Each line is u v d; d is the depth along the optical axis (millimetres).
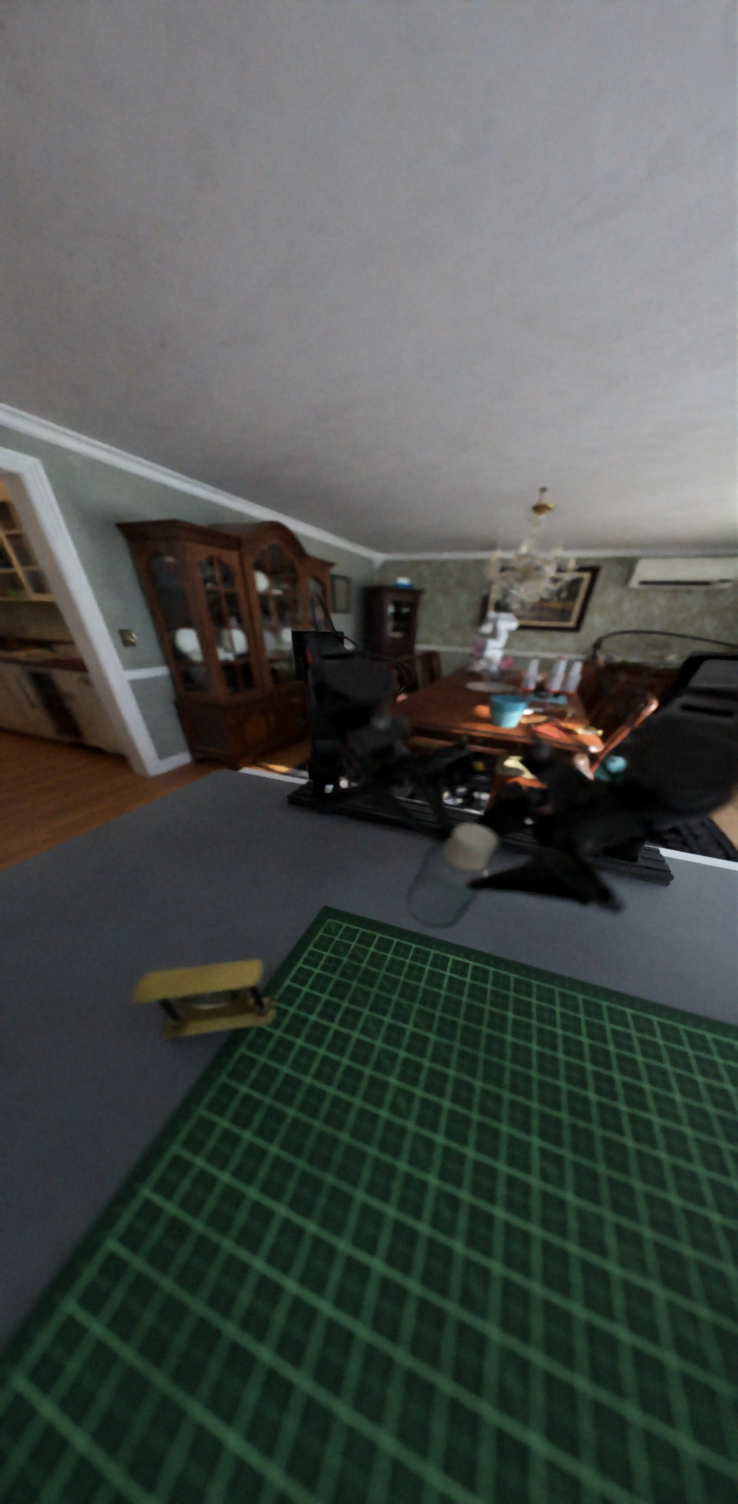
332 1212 256
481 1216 257
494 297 832
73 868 582
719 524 2583
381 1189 267
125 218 692
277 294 846
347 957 447
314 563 2729
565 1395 198
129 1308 218
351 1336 212
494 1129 301
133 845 644
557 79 494
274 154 587
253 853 635
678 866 643
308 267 777
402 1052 351
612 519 2559
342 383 1163
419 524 2898
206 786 868
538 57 476
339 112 535
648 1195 269
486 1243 246
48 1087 318
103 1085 321
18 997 389
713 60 473
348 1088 323
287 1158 280
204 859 615
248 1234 246
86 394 1277
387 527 3036
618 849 603
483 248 723
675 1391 200
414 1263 237
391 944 466
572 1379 203
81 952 442
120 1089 318
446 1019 382
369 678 310
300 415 1361
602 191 620
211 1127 296
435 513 2575
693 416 1272
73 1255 235
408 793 2298
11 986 400
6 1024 364
